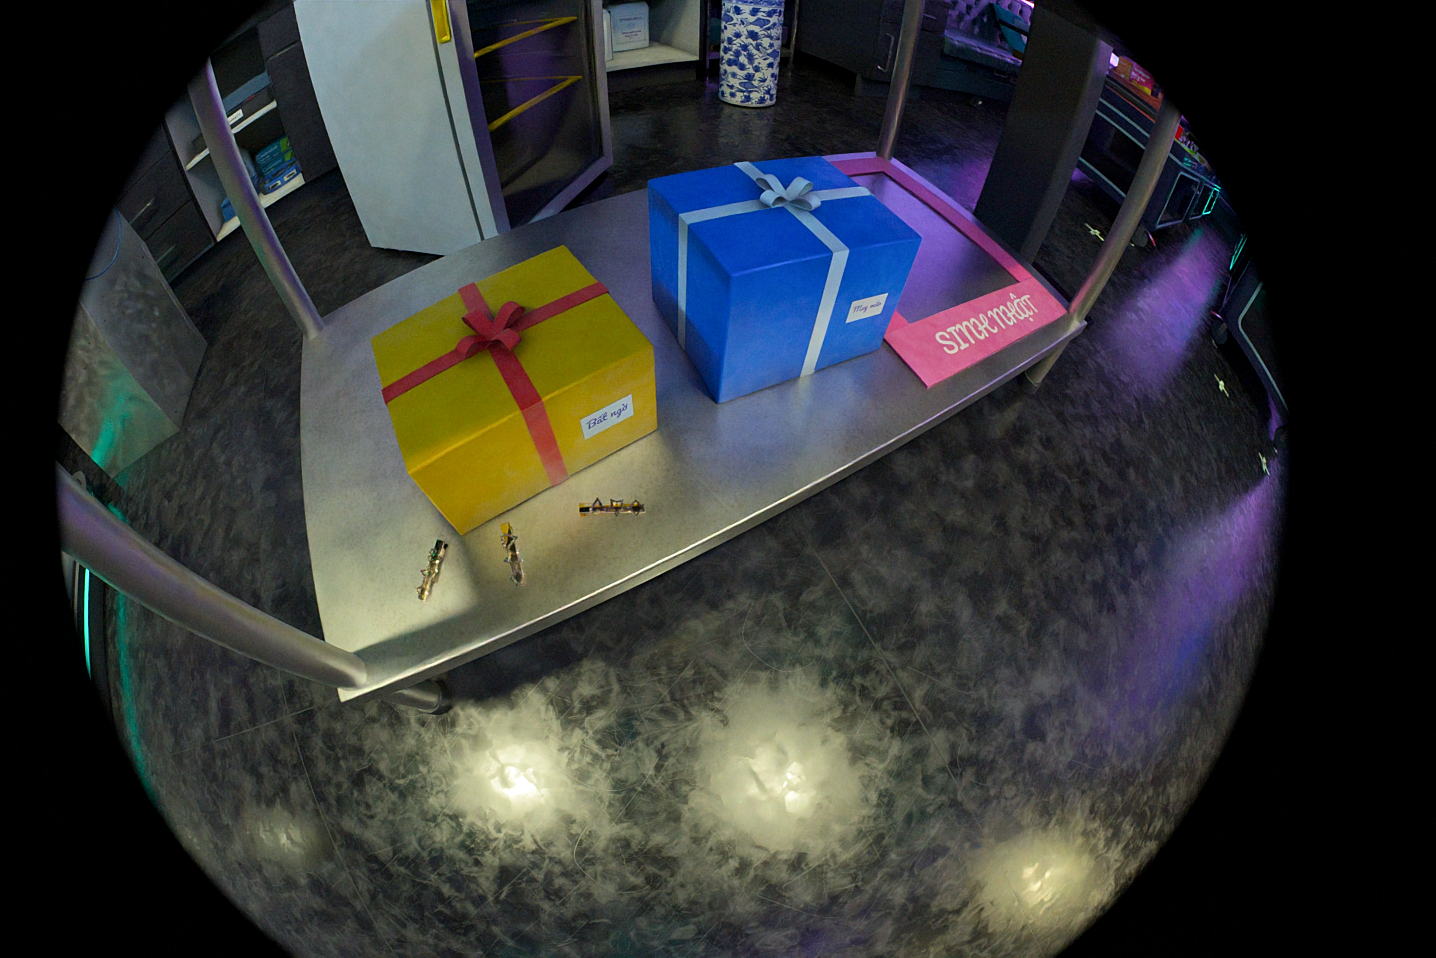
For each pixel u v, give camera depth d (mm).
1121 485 698
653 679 576
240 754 461
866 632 599
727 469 488
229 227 1054
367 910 373
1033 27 416
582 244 671
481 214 833
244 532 656
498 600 423
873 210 441
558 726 544
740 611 618
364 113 660
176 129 620
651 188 460
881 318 513
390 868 420
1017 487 700
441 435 365
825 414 521
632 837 475
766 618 612
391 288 644
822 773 511
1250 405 855
